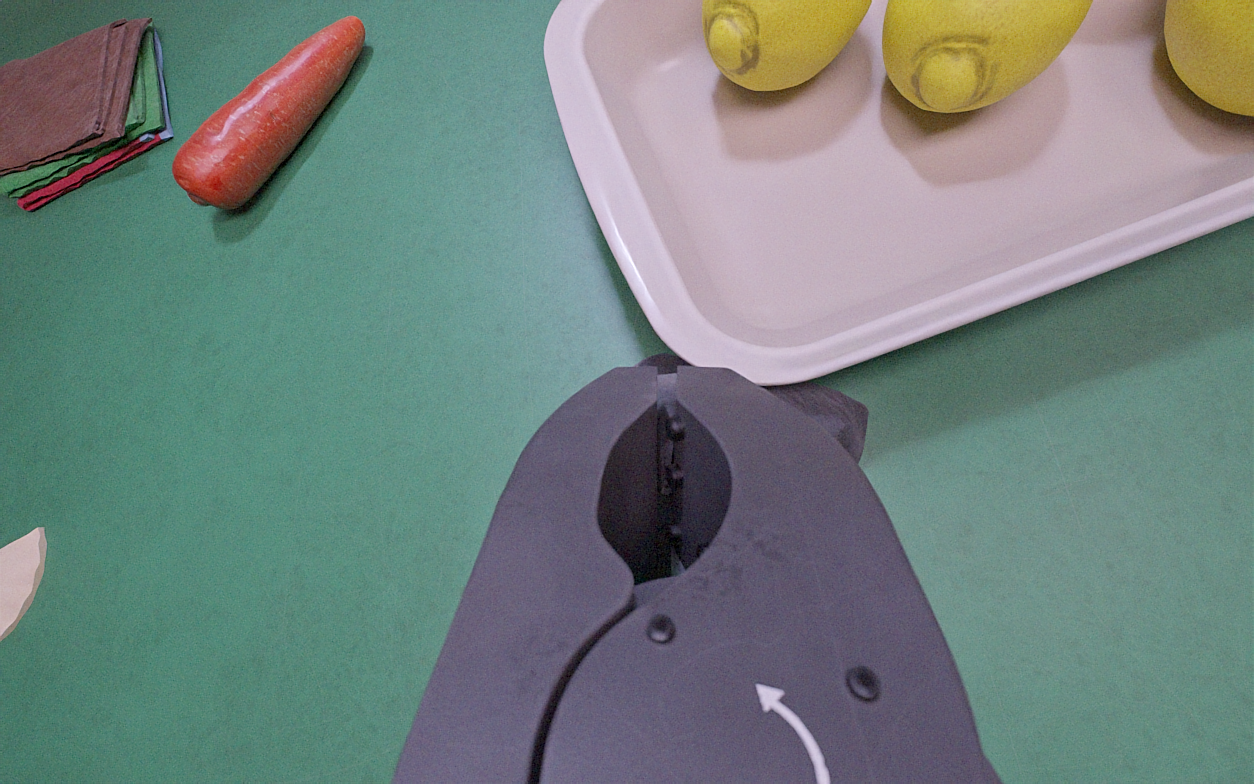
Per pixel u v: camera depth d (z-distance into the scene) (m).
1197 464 0.198
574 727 0.054
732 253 0.242
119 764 0.240
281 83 0.304
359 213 0.307
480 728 0.054
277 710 0.234
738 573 0.070
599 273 0.267
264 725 0.233
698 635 0.062
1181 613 0.186
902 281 0.219
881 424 0.222
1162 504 0.196
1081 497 0.202
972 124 0.239
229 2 0.387
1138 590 0.190
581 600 0.067
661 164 0.255
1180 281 0.217
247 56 0.366
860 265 0.230
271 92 0.302
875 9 0.266
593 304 0.263
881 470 0.217
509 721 0.055
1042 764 0.181
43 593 0.273
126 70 0.351
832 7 0.209
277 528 0.259
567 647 0.062
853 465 0.088
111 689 0.251
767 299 0.233
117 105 0.341
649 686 0.057
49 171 0.343
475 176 0.299
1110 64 0.235
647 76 0.276
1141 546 0.194
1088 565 0.195
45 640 0.265
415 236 0.295
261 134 0.301
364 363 0.277
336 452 0.265
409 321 0.280
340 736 0.226
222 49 0.373
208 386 0.291
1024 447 0.210
